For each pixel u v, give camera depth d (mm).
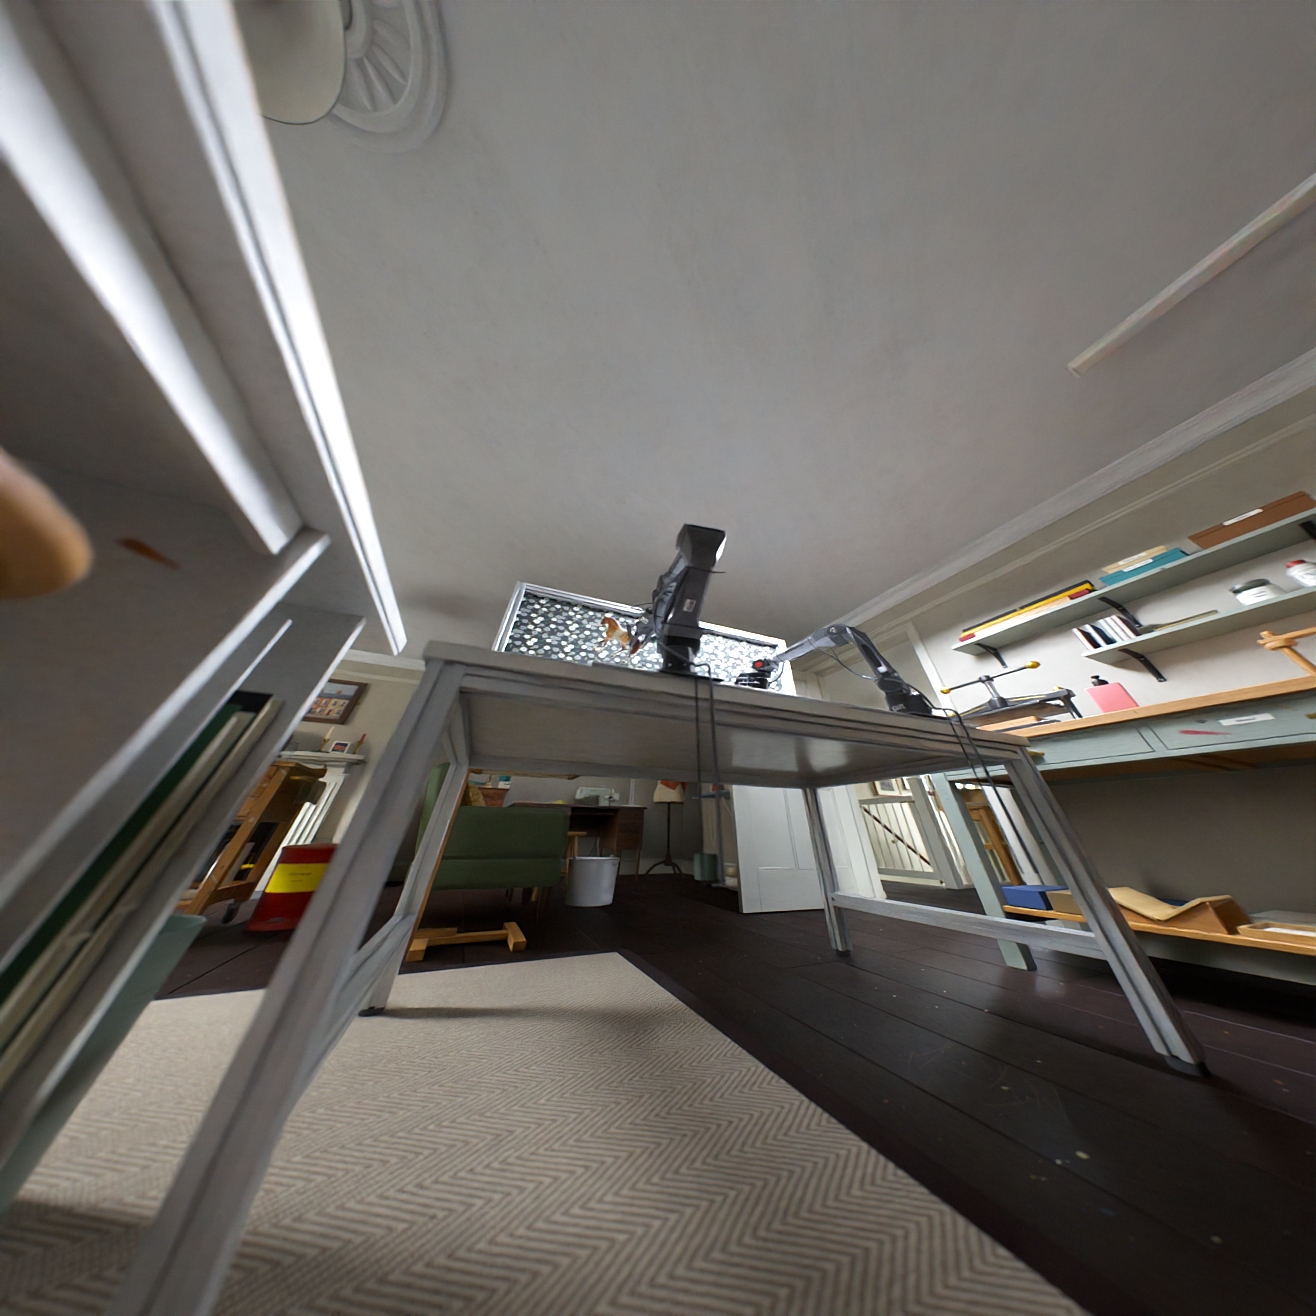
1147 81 848
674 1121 516
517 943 1281
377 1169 438
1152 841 1369
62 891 321
